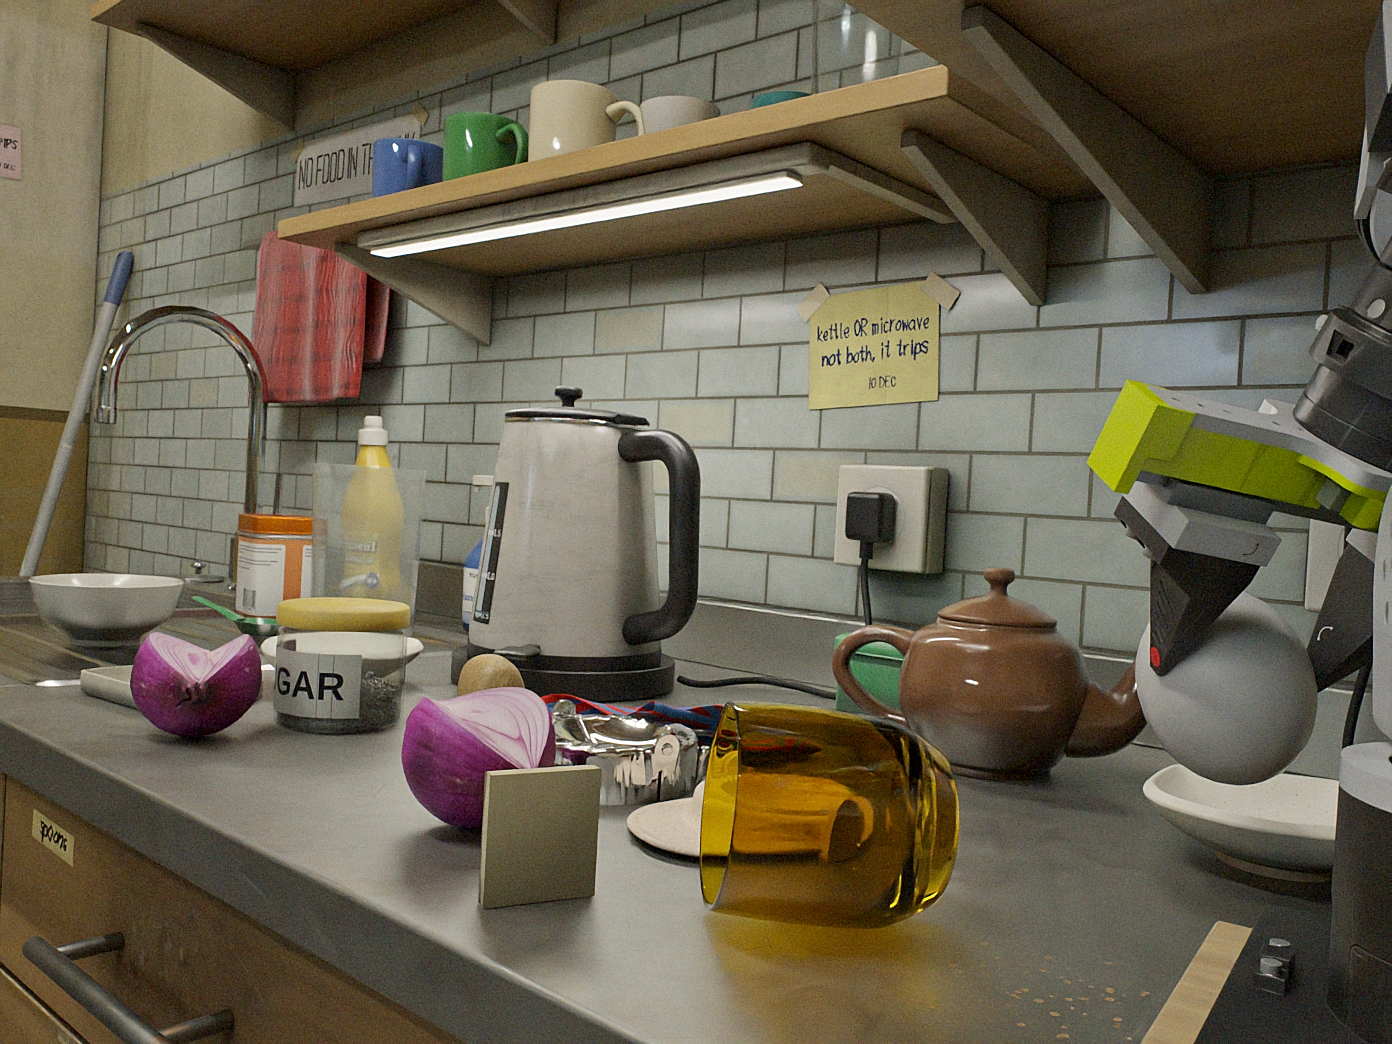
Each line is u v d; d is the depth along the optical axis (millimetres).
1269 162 756
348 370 1416
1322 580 714
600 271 1211
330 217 1118
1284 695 412
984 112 703
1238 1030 295
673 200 853
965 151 770
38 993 719
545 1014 359
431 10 1391
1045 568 874
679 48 1143
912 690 693
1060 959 409
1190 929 447
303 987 511
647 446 863
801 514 1028
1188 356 808
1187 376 808
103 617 973
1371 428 370
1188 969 374
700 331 1115
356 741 685
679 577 840
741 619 1054
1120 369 840
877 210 935
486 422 1333
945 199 777
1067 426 865
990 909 456
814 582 1017
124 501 2001
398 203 1041
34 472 2046
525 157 1086
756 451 1065
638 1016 345
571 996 356
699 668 1057
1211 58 594
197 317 1432
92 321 2105
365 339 1455
